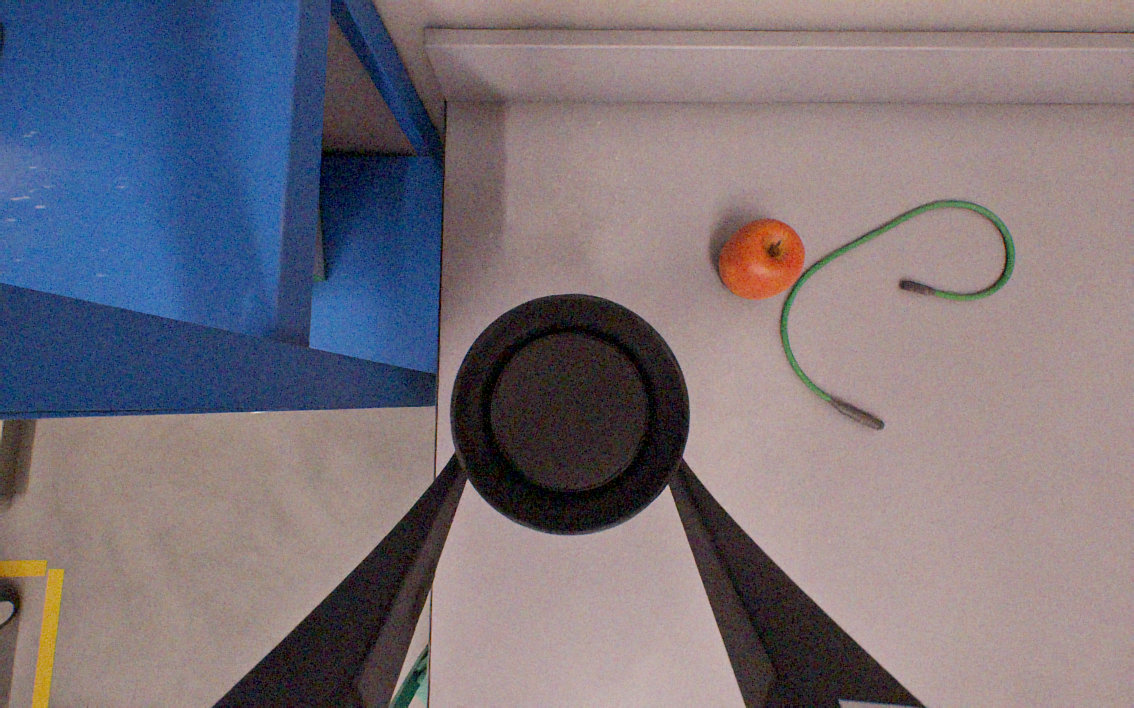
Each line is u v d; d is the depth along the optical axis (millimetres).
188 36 217
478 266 360
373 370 295
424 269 461
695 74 345
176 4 219
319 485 1208
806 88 362
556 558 334
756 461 345
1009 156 377
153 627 1160
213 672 1150
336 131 446
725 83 355
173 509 1195
